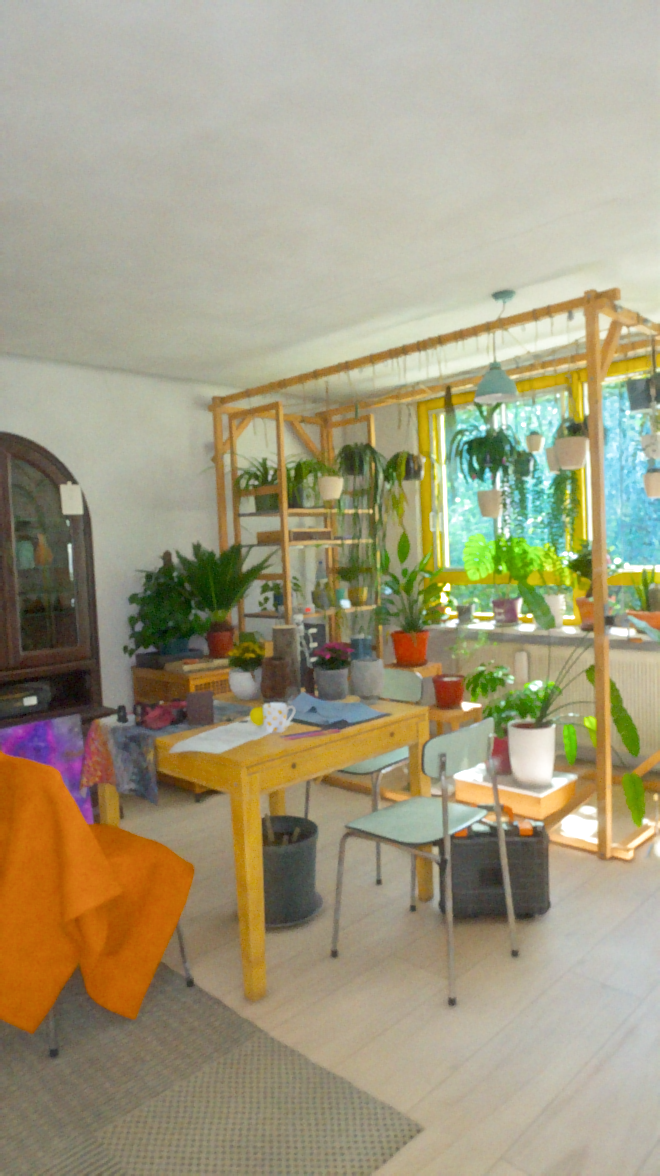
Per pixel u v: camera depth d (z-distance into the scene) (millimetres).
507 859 2649
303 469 4561
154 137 1965
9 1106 1818
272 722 2536
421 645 4533
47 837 2022
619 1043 1973
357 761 2566
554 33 1604
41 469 3694
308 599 5569
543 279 3199
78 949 2002
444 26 1574
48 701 3759
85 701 3999
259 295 3266
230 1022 2143
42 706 3746
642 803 3226
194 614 4520
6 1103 1828
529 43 1637
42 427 4123
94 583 3894
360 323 3747
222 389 4995
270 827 2911
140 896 2161
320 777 2493
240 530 4874
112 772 2762
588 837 3392
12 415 4003
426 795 2838
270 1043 2042
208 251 2755
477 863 2659
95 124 1887
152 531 4627
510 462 3716
